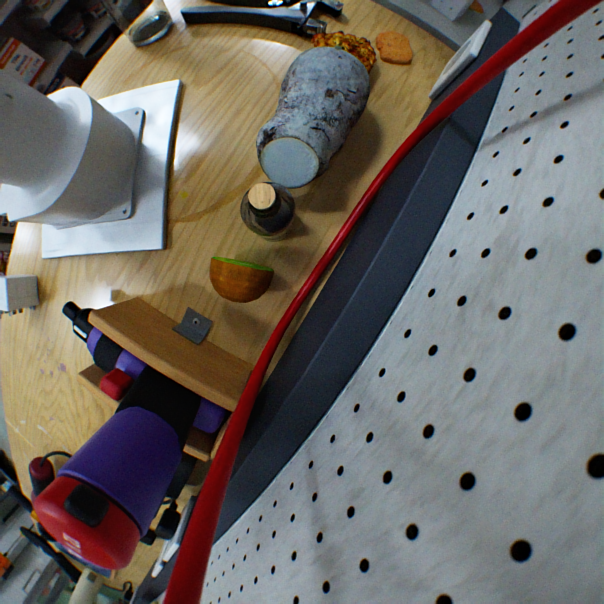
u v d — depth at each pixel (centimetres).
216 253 22.6
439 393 7.9
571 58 5.1
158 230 20.9
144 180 19.9
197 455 17.8
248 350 24.4
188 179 21.2
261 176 21.8
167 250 22.1
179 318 23.3
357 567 5.4
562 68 5.9
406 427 8.3
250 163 21.5
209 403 18.6
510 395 5.2
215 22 17.5
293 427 15.1
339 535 7.2
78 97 11.3
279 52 19.4
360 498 7.9
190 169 21.1
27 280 19.0
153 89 18.2
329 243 23.3
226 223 22.3
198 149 20.8
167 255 22.2
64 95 10.9
